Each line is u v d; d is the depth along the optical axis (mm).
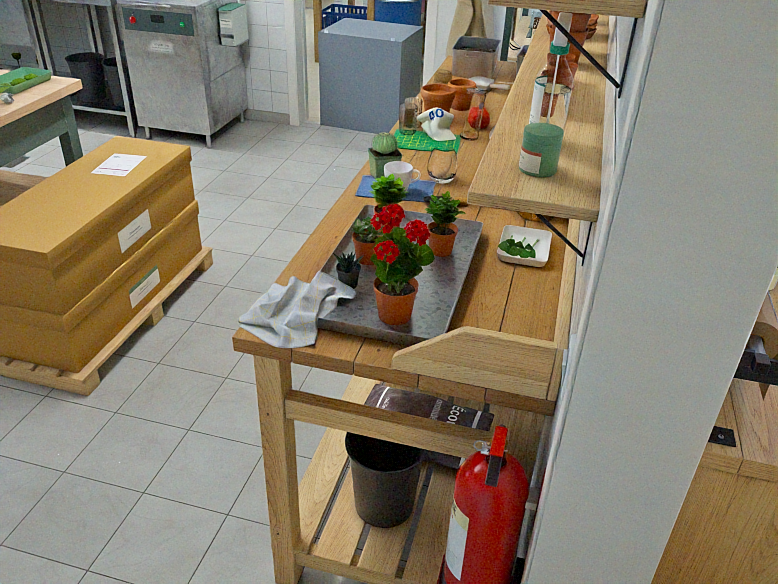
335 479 2121
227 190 4170
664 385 1009
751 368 1220
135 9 4283
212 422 2560
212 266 3455
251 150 4688
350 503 2047
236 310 3150
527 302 1658
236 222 3843
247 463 2401
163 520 2196
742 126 796
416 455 1990
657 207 873
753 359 1218
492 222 1991
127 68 4646
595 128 1450
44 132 2882
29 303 2501
